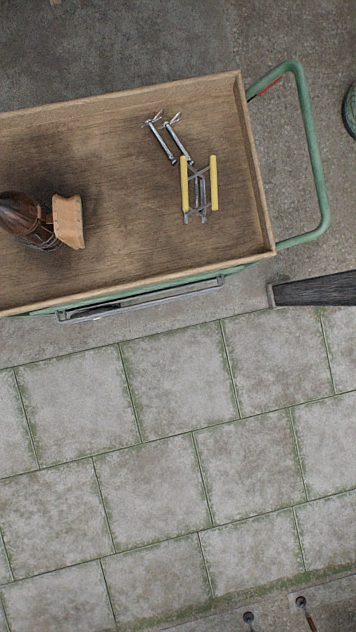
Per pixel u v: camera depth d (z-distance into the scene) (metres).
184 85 0.736
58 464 1.601
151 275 0.794
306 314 1.648
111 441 1.611
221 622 1.702
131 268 0.789
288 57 1.571
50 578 1.625
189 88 0.750
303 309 1.645
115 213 0.779
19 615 1.623
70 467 1.602
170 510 1.654
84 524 1.623
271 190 1.599
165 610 1.682
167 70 1.531
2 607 1.618
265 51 1.561
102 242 0.781
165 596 1.678
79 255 0.778
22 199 0.584
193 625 1.691
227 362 1.637
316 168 0.714
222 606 1.703
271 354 1.647
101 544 1.636
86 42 1.497
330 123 1.605
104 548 1.638
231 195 0.798
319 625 1.751
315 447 1.695
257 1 1.546
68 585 1.634
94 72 1.507
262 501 1.687
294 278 1.634
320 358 1.668
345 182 1.627
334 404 1.689
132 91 0.723
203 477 1.657
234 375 1.638
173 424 1.630
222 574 1.692
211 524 1.675
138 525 1.646
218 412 1.644
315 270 1.640
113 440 1.612
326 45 1.582
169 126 0.761
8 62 1.477
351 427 1.704
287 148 1.595
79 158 0.766
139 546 1.655
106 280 0.786
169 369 1.613
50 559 1.620
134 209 0.782
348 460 1.713
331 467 1.708
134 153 0.775
